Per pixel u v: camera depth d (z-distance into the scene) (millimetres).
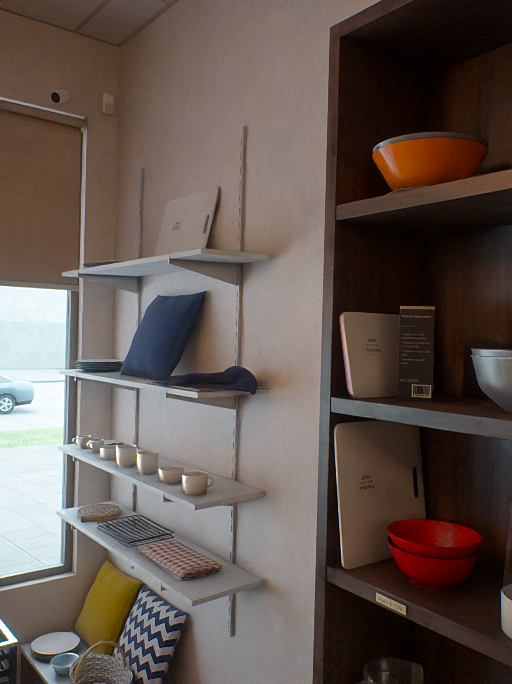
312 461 1992
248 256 2086
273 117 2179
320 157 1987
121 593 2848
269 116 2197
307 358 2019
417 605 1260
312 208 2013
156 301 2641
